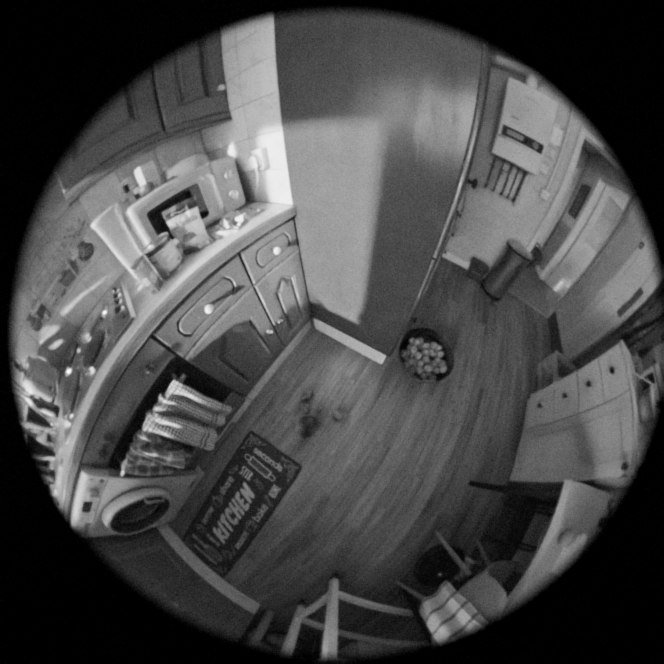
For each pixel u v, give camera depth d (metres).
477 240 1.526
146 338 0.361
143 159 0.302
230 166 0.486
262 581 0.437
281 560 0.562
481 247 1.550
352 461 0.937
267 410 1.095
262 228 0.568
